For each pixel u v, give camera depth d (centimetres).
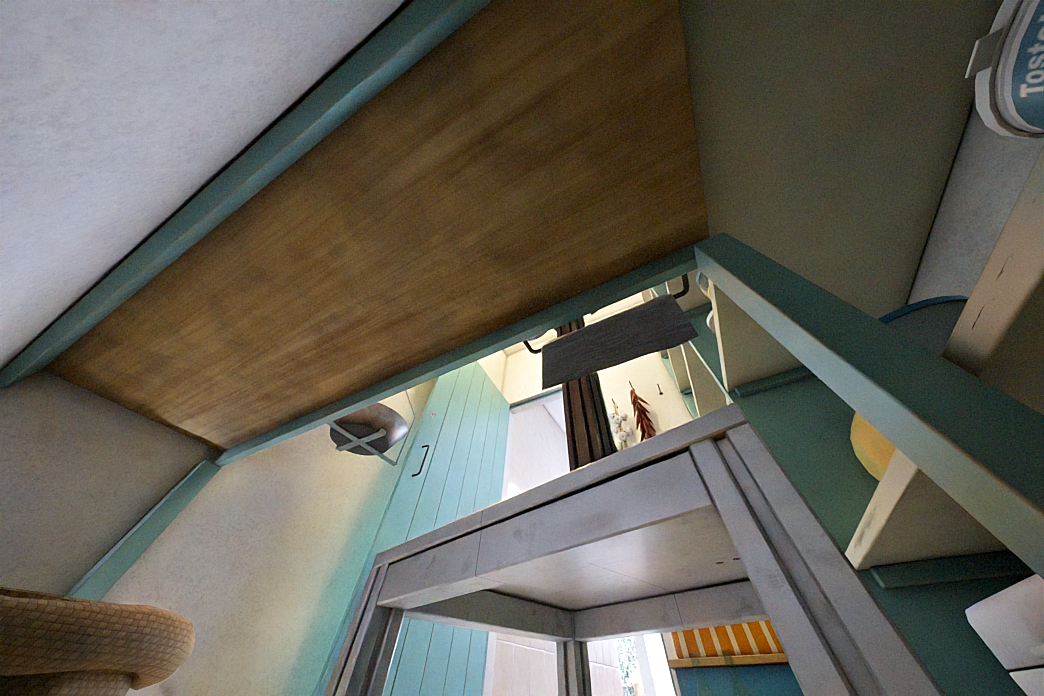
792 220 48.4
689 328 42.0
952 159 43.2
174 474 75.5
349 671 26.9
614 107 36.8
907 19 34.3
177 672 65.5
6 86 15.0
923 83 37.8
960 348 18.7
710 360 84.1
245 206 43.6
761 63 36.5
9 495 56.2
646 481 19.5
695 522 17.6
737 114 39.7
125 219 33.5
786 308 27.5
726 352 66.3
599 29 32.5
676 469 18.7
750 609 37.1
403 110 36.8
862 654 10.4
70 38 14.8
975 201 43.0
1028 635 27.2
